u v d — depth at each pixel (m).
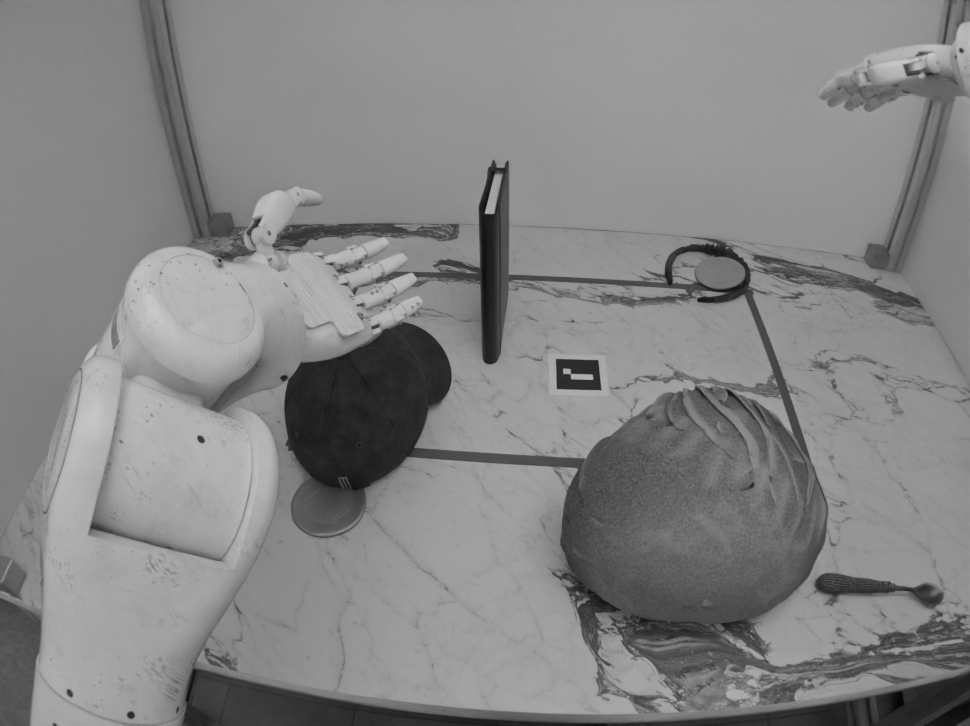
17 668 1.104
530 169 1.004
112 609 0.198
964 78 0.317
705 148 0.937
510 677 0.513
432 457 0.706
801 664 0.495
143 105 0.858
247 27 0.846
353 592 0.580
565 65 0.870
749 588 0.454
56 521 0.188
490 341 0.791
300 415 0.632
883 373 0.790
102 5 0.676
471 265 0.992
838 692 0.465
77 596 0.191
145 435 0.215
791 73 0.817
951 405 0.735
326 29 0.850
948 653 0.467
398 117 0.956
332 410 0.622
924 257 0.903
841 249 1.026
